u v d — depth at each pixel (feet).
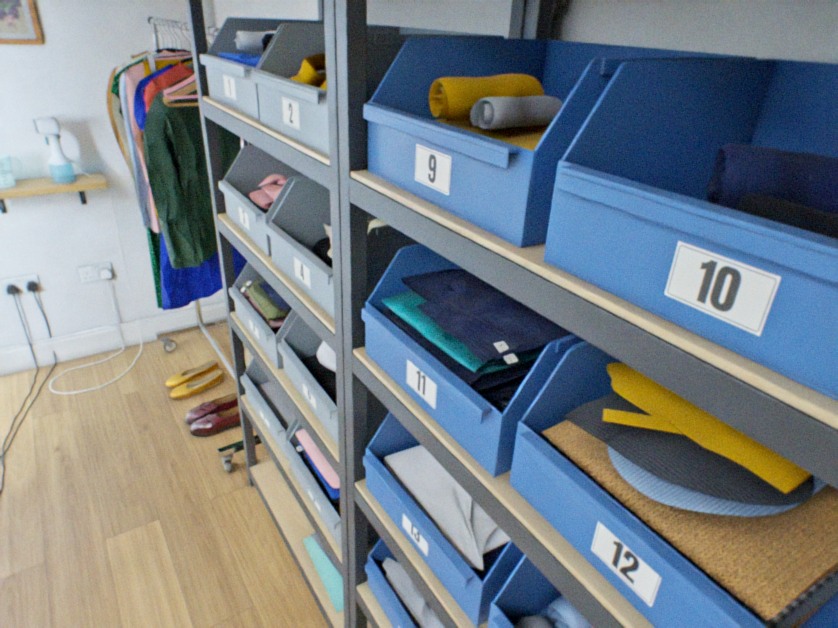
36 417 8.556
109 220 9.419
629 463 2.145
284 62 4.150
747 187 1.798
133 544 6.639
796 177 1.766
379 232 3.704
